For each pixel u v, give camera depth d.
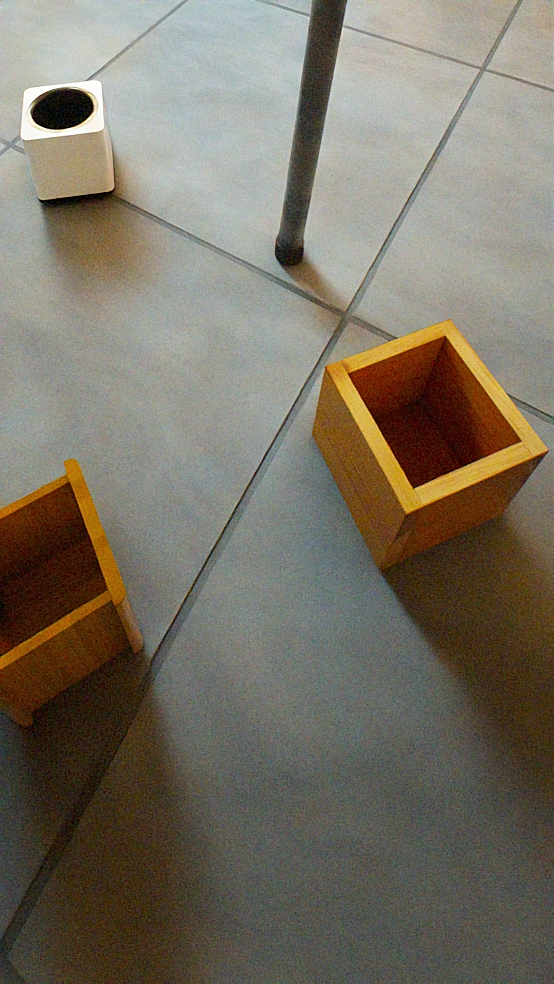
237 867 0.349
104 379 0.548
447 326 0.456
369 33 0.903
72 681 0.399
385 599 0.428
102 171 0.667
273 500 0.474
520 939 0.329
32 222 0.677
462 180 0.695
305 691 0.397
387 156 0.726
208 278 0.618
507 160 0.714
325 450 0.484
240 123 0.776
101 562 0.355
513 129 0.749
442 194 0.682
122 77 0.851
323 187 0.696
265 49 0.884
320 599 0.429
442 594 0.429
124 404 0.531
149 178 0.717
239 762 0.376
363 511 0.438
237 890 0.343
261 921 0.336
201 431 0.513
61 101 0.689
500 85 0.808
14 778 0.376
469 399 0.442
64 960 0.330
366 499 0.427
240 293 0.604
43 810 0.366
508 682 0.397
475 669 0.401
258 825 0.359
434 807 0.361
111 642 0.392
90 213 0.683
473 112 0.773
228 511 0.470
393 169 0.711
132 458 0.500
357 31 0.908
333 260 0.627
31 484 0.489
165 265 0.631
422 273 0.612
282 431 0.511
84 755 0.381
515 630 0.414
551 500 0.467
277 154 0.736
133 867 0.350
